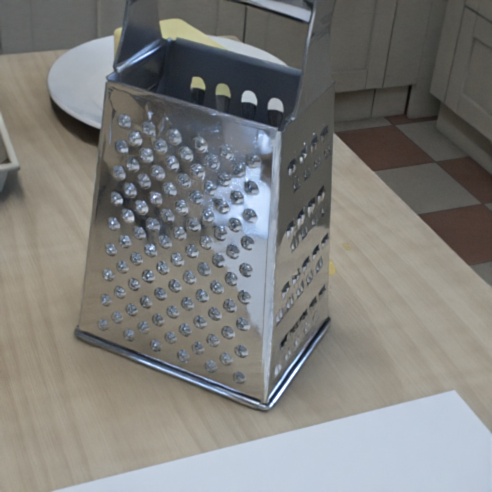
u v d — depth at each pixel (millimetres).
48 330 520
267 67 470
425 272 593
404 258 604
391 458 460
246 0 410
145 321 491
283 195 429
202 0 2091
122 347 506
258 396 479
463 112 2283
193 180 441
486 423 486
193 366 490
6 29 1949
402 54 2398
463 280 589
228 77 484
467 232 2078
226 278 454
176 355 491
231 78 484
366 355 523
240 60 475
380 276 586
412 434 474
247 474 444
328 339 532
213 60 483
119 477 437
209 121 424
